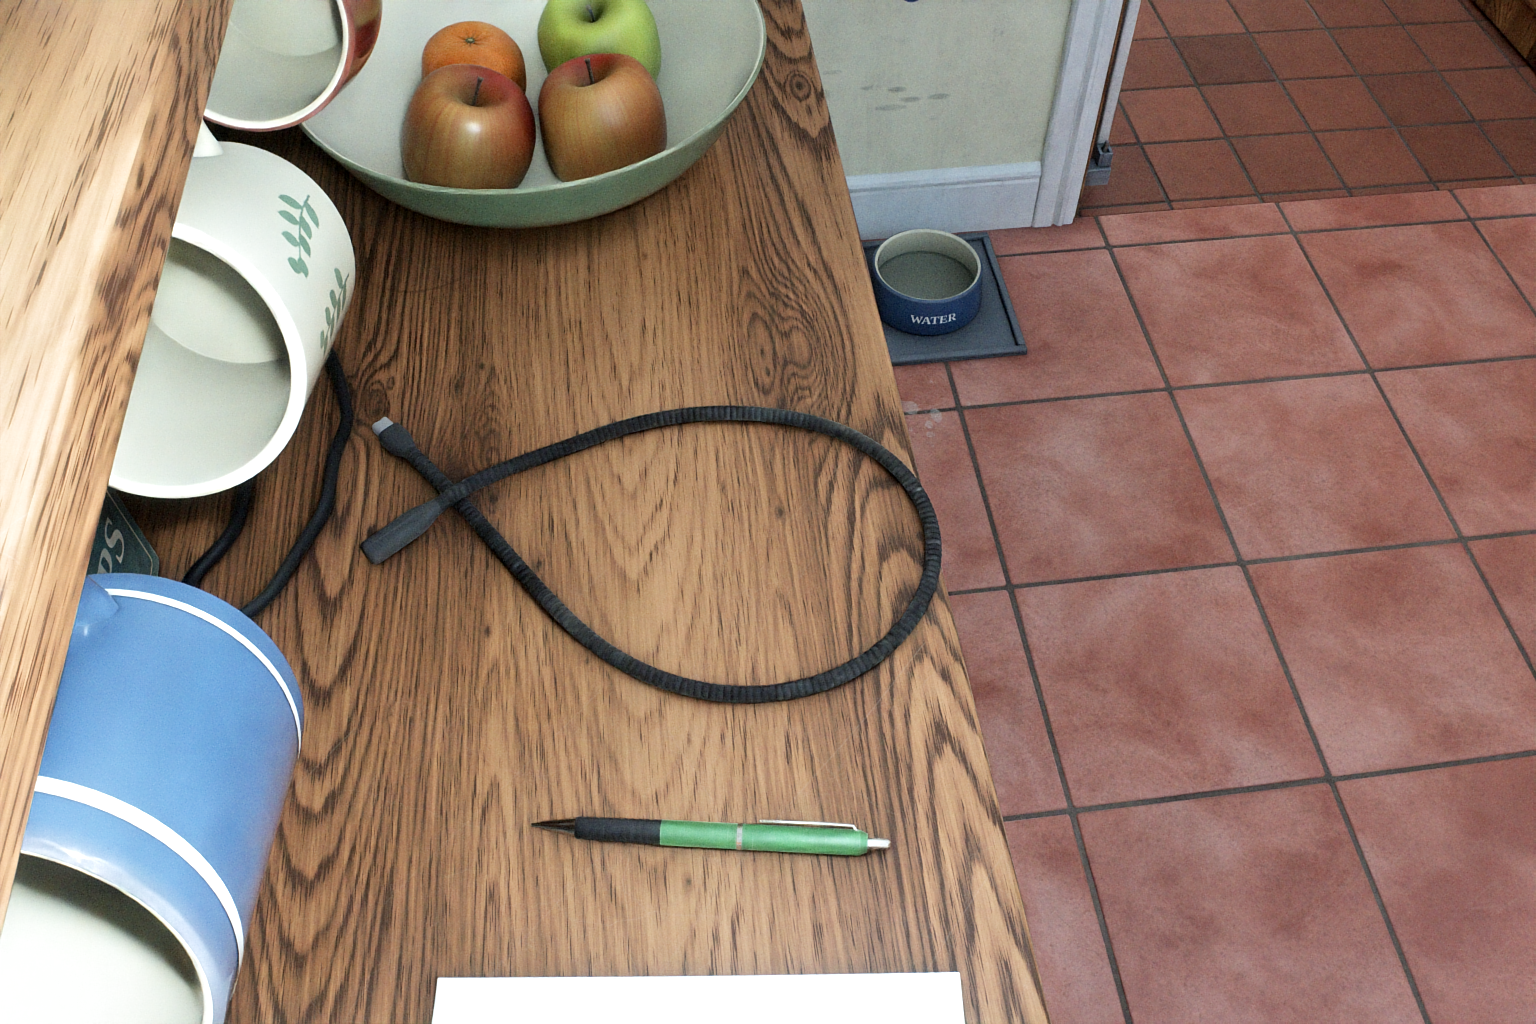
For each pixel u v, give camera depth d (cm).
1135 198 213.6
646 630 56.8
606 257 71.8
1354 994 133.9
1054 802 147.9
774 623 57.0
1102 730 153.4
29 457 18.7
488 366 66.8
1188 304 198.0
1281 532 171.1
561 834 50.5
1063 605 164.4
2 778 16.6
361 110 74.6
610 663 55.3
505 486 61.9
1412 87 232.9
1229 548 169.6
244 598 58.0
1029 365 190.3
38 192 22.5
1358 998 133.6
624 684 55.1
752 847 49.9
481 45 74.7
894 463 61.5
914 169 199.3
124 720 26.1
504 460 62.9
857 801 51.7
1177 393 186.6
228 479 36.5
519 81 76.0
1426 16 247.5
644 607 57.5
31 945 29.4
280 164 40.6
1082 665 159.0
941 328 192.5
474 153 67.9
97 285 21.1
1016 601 165.0
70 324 20.4
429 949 48.2
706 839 49.9
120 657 27.6
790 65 83.0
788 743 53.4
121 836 23.8
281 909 49.2
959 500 175.0
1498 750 151.0
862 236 207.0
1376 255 204.7
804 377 66.0
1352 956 136.4
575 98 67.8
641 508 61.0
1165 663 159.0
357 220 74.1
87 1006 28.6
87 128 23.6
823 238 72.6
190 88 26.2
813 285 70.2
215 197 35.6
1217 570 167.4
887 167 198.5
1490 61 238.1
